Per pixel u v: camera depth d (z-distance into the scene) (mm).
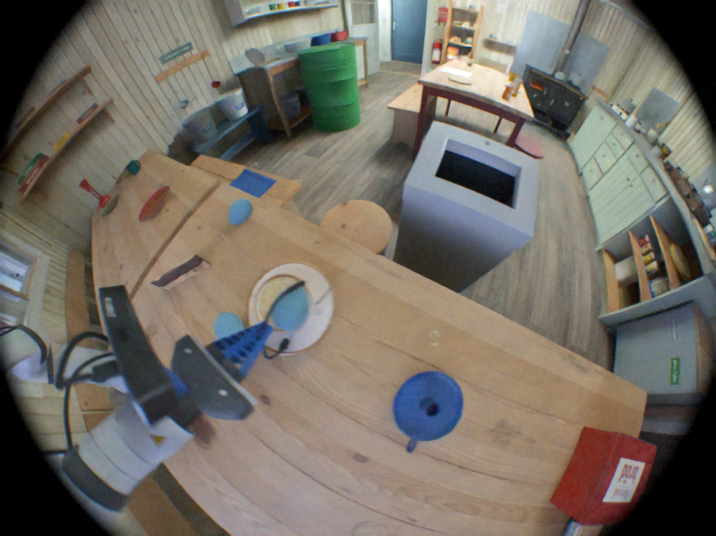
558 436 196
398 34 3122
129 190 746
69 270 548
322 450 250
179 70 918
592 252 1100
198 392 139
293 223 471
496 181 601
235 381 175
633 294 777
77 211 671
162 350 334
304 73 1416
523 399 253
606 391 204
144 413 51
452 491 191
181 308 385
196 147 1381
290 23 1424
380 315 359
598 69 977
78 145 505
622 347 603
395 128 1618
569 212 1305
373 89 2624
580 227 1222
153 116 975
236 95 1343
